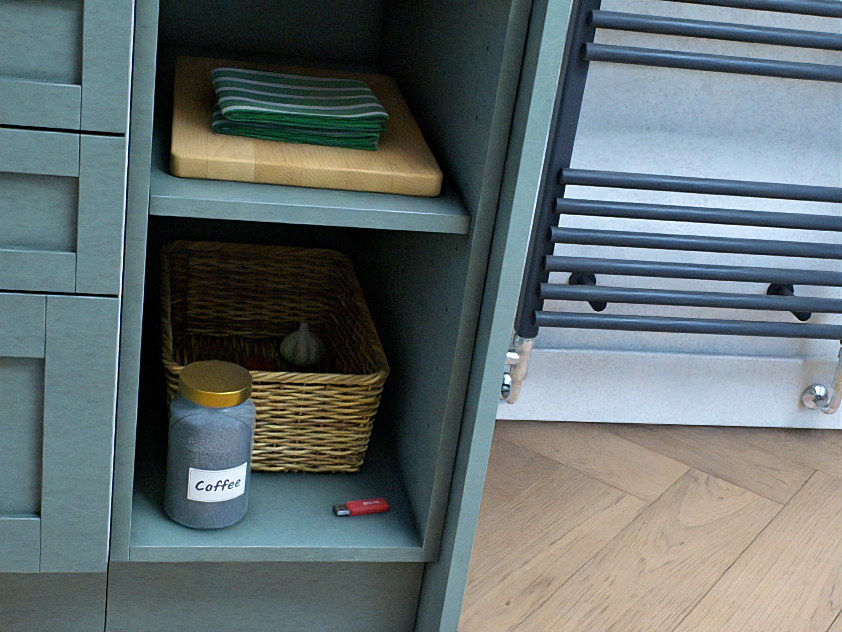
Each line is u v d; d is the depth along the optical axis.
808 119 1.860
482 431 1.241
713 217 1.776
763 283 1.960
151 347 1.650
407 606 1.415
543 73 1.102
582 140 1.809
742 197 1.893
